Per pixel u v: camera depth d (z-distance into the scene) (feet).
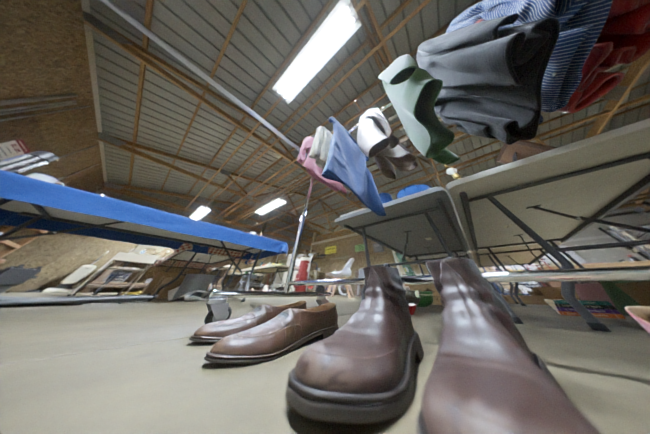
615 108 7.300
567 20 1.168
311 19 6.393
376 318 0.656
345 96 9.682
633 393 0.488
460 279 0.648
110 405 0.405
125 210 3.146
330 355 0.435
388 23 6.652
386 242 5.193
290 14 6.152
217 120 9.970
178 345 0.847
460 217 3.414
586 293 3.333
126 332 1.083
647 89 10.868
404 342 0.646
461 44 1.532
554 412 0.242
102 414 0.376
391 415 0.365
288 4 5.908
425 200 2.807
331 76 8.304
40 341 0.877
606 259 15.914
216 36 6.433
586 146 1.746
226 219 19.959
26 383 0.493
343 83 8.929
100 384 0.493
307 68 5.924
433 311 2.611
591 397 0.466
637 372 0.624
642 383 0.545
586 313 1.434
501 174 2.171
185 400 0.428
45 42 4.850
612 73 1.471
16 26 4.247
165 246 4.999
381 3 6.253
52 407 0.396
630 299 2.421
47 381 0.505
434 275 0.751
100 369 0.584
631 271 0.634
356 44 7.337
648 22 1.136
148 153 11.740
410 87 1.885
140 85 7.462
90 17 5.309
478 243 5.153
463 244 5.281
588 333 1.254
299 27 6.531
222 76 7.773
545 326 1.507
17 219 3.430
